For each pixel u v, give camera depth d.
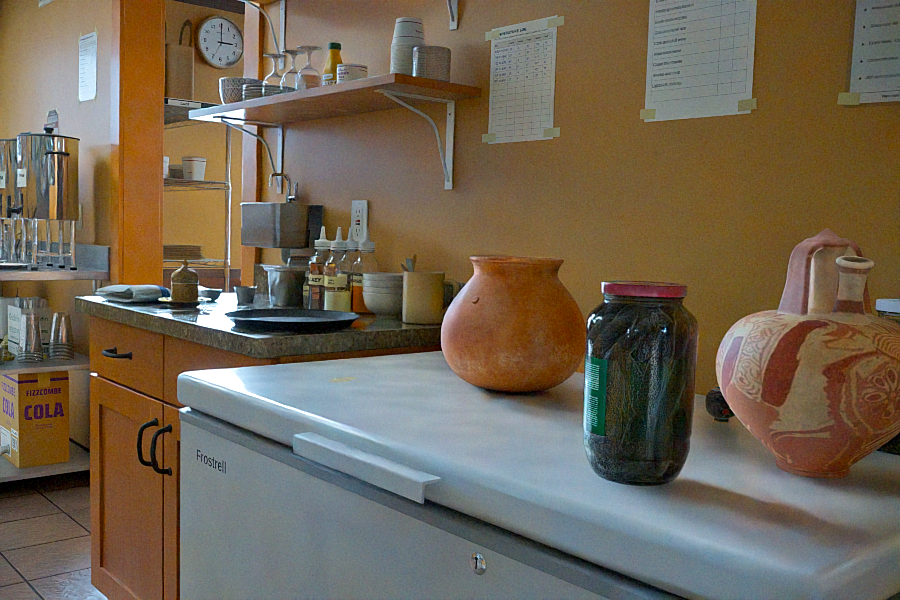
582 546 0.806
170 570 2.028
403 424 1.119
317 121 2.452
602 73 1.700
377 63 2.237
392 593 1.032
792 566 0.668
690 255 1.564
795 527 0.760
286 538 1.211
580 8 1.736
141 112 3.547
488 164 1.944
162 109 3.607
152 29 3.548
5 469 3.542
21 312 3.737
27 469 3.554
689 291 1.568
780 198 1.433
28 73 4.437
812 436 0.877
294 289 2.272
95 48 3.717
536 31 1.824
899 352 0.856
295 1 2.521
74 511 3.367
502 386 1.332
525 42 1.848
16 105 4.608
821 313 0.919
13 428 3.599
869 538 0.736
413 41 1.961
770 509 0.810
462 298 1.357
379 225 2.250
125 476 2.239
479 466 0.929
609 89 1.688
